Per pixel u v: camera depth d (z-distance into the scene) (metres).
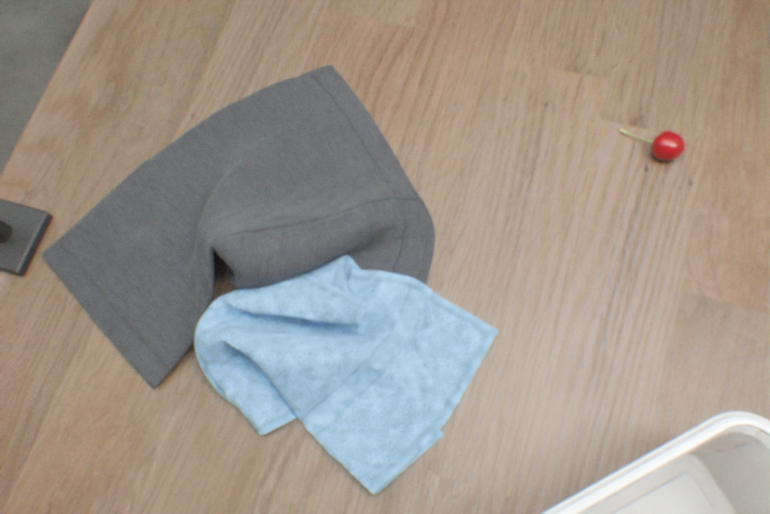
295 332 0.518
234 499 0.495
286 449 0.503
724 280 0.514
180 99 0.618
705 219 0.531
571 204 0.546
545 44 0.599
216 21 0.643
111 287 0.557
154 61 0.635
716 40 0.583
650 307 0.512
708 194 0.538
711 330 0.502
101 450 0.517
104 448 0.517
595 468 0.478
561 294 0.522
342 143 0.576
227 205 0.532
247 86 0.615
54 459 0.518
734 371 0.491
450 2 0.624
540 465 0.482
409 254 0.538
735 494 0.449
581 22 0.603
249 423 0.513
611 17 0.602
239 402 0.506
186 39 0.640
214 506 0.495
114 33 0.651
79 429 0.524
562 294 0.522
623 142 0.560
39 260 0.577
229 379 0.512
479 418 0.497
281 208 0.527
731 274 0.515
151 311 0.544
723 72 0.573
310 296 0.498
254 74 0.619
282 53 0.624
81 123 0.619
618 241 0.532
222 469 0.503
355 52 0.616
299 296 0.499
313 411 0.499
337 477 0.493
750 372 0.489
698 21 0.592
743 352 0.495
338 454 0.486
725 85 0.568
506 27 0.609
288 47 0.625
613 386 0.496
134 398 0.528
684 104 0.566
